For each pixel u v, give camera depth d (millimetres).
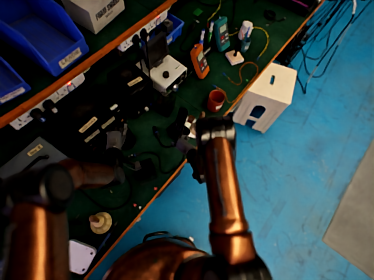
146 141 1134
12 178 459
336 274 1644
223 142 549
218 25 1294
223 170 522
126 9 935
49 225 437
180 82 1281
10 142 1069
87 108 1026
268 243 1674
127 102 1068
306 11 1575
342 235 1746
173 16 1389
